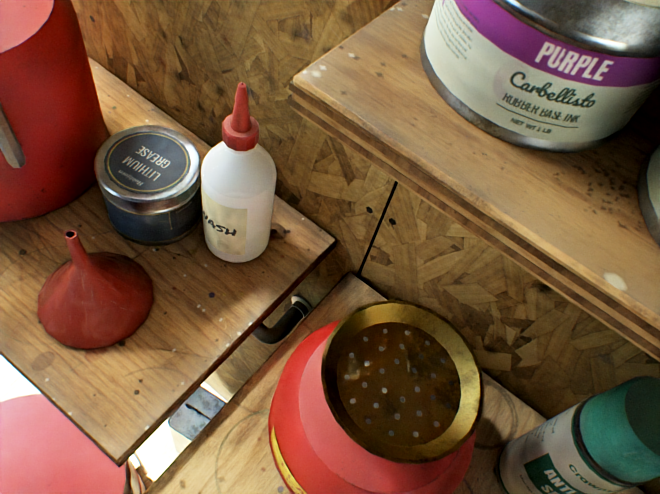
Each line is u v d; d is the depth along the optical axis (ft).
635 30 0.580
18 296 1.654
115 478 2.973
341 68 0.757
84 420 1.501
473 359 1.401
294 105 0.767
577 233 0.668
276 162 1.908
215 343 1.679
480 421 1.795
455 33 0.697
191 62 1.843
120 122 2.081
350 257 2.003
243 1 1.512
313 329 1.868
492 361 1.867
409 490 1.400
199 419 3.751
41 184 1.715
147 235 1.770
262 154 1.552
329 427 1.438
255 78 1.689
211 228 1.708
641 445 1.158
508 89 0.678
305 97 0.742
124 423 1.514
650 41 0.594
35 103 1.503
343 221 1.884
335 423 1.443
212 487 1.555
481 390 1.359
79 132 1.717
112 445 1.479
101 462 2.988
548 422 1.507
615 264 0.652
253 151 1.497
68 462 2.956
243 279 1.813
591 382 1.625
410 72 0.778
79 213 1.841
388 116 0.722
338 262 2.077
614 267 0.649
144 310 1.668
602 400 1.277
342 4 1.314
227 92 1.825
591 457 1.290
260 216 1.657
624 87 0.652
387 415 1.323
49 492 2.865
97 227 1.824
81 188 1.862
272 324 2.887
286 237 1.931
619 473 1.251
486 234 0.696
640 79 0.650
